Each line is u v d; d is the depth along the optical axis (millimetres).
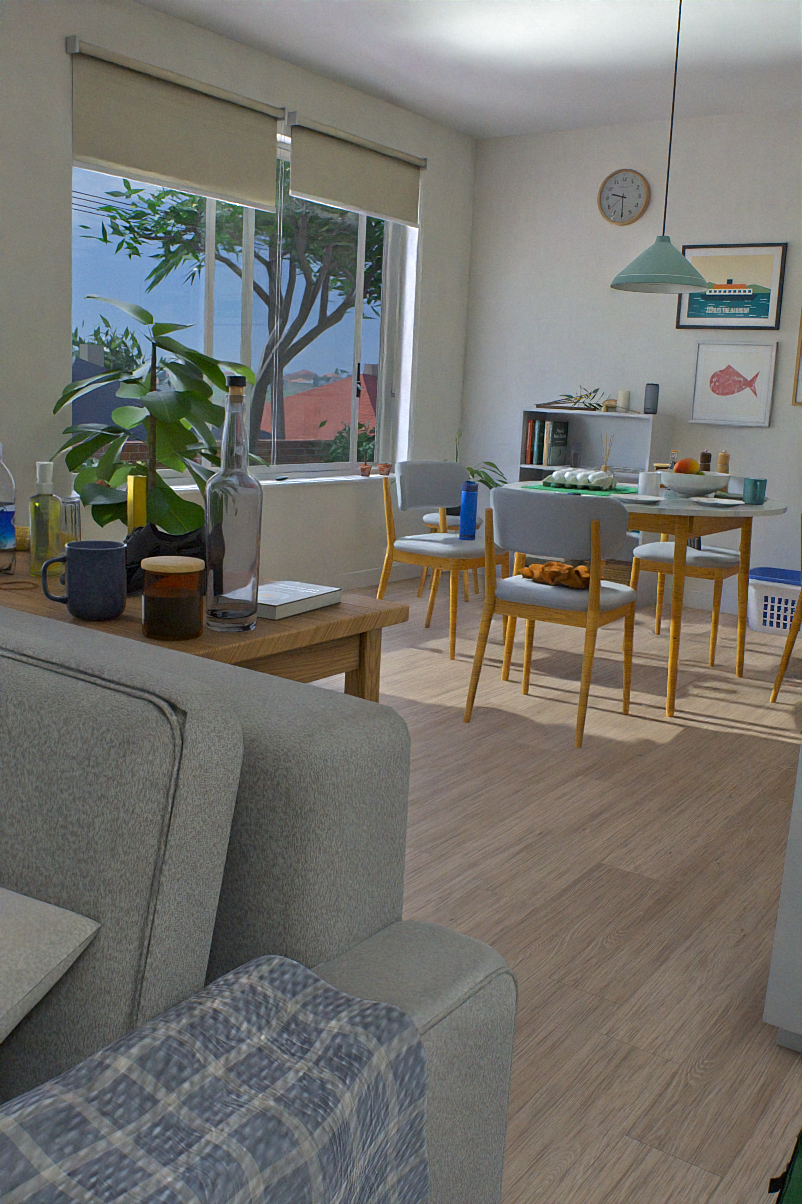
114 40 4196
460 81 5186
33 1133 663
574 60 4762
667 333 5839
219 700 886
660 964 2115
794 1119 1650
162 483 4195
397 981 903
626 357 5996
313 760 915
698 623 5528
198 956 876
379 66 5004
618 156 5862
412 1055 796
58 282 4174
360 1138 744
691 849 2682
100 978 848
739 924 2294
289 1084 743
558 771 3212
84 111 4119
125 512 3679
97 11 4109
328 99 5263
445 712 3760
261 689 1041
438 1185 892
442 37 4545
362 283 5888
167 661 1128
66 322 4234
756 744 3556
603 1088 1716
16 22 3837
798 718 3883
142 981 846
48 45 3961
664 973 2081
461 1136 913
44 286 4125
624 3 4028
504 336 6429
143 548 1663
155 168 4446
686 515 3722
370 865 985
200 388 4103
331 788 923
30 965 795
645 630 5292
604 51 4612
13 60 3855
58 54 4003
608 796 3024
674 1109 1668
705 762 3352
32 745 909
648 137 5748
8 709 930
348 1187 736
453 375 6541
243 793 949
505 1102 979
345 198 5455
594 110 5578
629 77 4966
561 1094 1696
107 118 4211
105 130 4213
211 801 862
